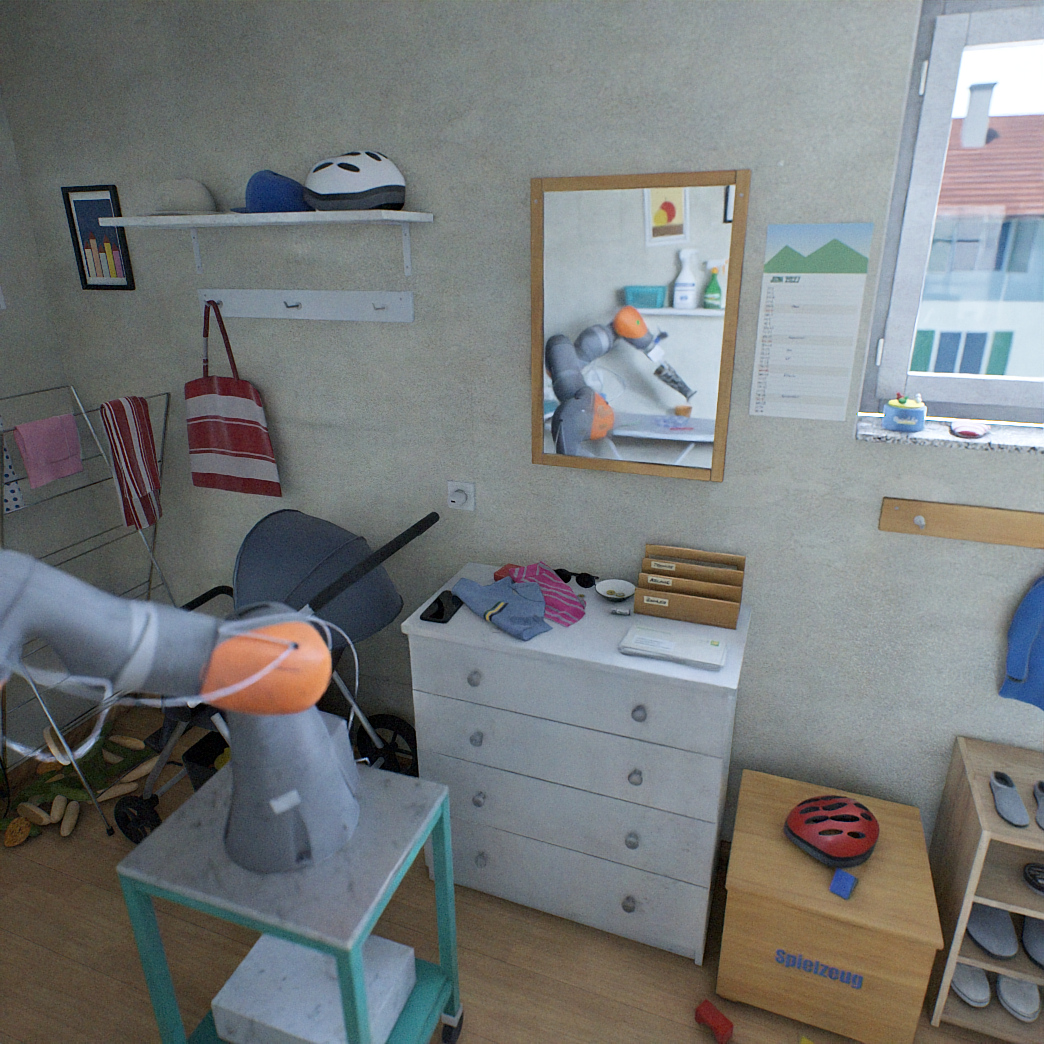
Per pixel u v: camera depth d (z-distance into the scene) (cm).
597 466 189.7
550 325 182.8
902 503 166.5
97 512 268.5
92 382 247.7
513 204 177.5
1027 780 164.8
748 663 195.2
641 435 183.8
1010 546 163.1
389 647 239.1
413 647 182.3
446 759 190.9
